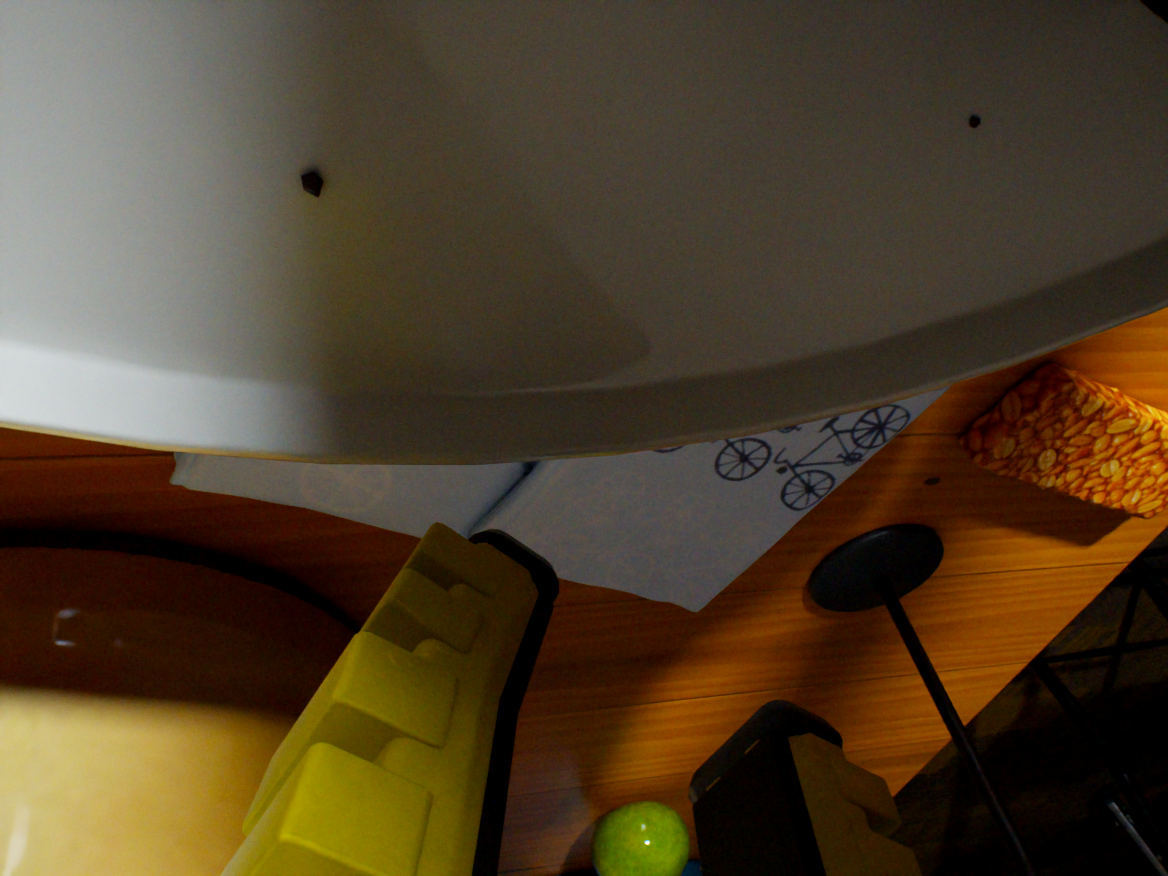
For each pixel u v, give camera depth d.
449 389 0.103
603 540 0.291
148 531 0.267
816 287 0.104
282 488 0.247
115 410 0.090
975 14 0.083
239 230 0.084
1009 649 0.462
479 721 0.085
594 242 0.093
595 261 0.095
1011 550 0.383
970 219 0.101
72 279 0.084
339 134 0.079
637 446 0.108
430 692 0.083
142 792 0.220
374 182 0.083
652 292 0.099
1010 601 0.420
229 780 0.237
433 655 0.088
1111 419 0.300
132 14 0.069
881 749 0.535
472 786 0.079
